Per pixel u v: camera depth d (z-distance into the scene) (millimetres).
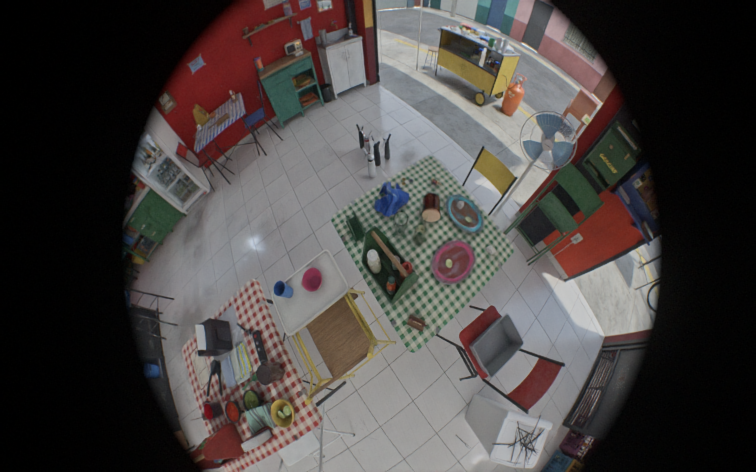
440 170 1141
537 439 709
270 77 1797
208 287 1617
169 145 1287
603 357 1184
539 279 1626
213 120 1626
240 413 614
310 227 1851
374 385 1355
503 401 1259
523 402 659
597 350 1304
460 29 2224
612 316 1411
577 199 1048
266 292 1615
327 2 1618
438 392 1325
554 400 1199
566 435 1034
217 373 699
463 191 1084
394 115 2492
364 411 1279
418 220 1014
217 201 2044
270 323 828
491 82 2245
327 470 1076
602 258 1096
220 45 1214
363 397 1320
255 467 1007
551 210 1211
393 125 2401
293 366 788
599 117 691
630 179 581
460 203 999
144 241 1563
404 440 1190
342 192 1995
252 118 1979
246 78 1787
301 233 1829
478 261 929
